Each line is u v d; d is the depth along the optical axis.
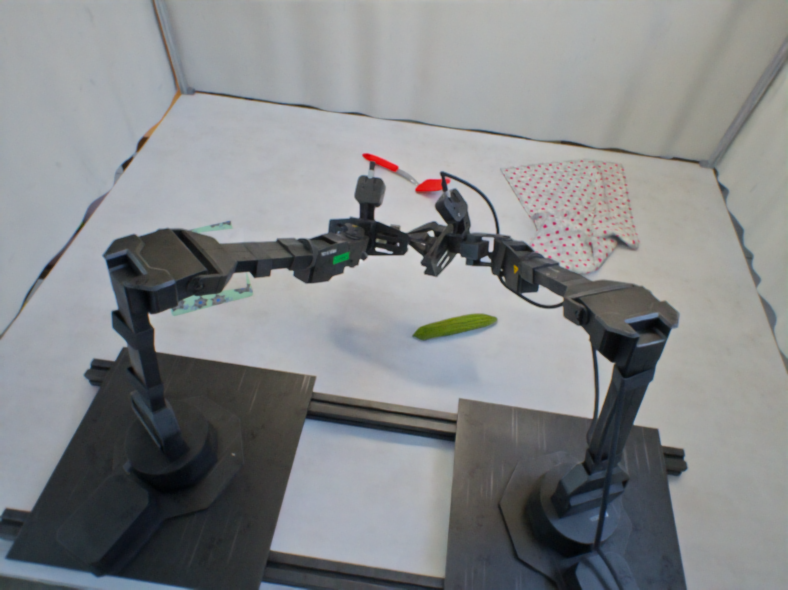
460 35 1.403
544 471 0.912
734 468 1.001
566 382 1.090
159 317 1.114
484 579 0.809
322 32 1.439
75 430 0.952
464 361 1.103
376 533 0.882
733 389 1.109
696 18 1.295
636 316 0.594
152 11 1.432
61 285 1.146
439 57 1.457
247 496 0.859
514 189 1.452
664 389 1.097
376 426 0.983
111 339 1.073
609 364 1.125
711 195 1.507
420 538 0.883
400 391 1.049
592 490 0.742
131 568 0.783
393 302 1.185
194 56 1.552
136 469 0.795
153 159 1.424
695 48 1.347
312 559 0.814
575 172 1.519
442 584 0.806
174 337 1.087
